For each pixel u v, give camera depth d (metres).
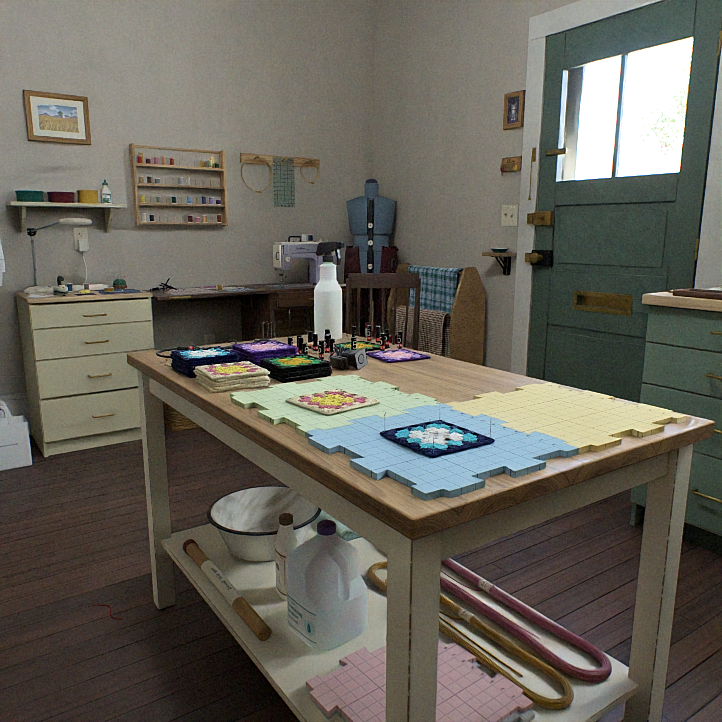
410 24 3.935
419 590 0.806
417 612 0.811
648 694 1.232
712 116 2.531
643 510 2.407
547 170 3.199
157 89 3.531
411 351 1.743
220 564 1.691
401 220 4.229
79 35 3.271
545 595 1.938
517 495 0.848
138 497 2.643
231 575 1.637
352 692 1.195
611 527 2.386
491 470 0.872
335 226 4.338
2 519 2.440
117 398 3.244
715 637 1.740
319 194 4.225
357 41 4.190
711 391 2.080
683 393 2.159
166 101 3.570
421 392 1.329
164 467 1.790
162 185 3.576
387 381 1.426
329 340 1.764
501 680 1.228
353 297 3.984
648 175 2.768
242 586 1.587
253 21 3.773
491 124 3.490
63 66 3.254
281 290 3.663
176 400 1.541
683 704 1.494
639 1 2.710
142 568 2.087
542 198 3.244
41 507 2.546
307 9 3.953
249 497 1.904
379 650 1.315
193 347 1.769
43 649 1.684
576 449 0.958
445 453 0.926
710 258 2.591
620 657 1.658
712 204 2.560
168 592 1.864
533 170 3.269
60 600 1.908
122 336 3.204
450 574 1.644
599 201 2.978
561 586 1.987
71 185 3.369
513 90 3.340
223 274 3.938
